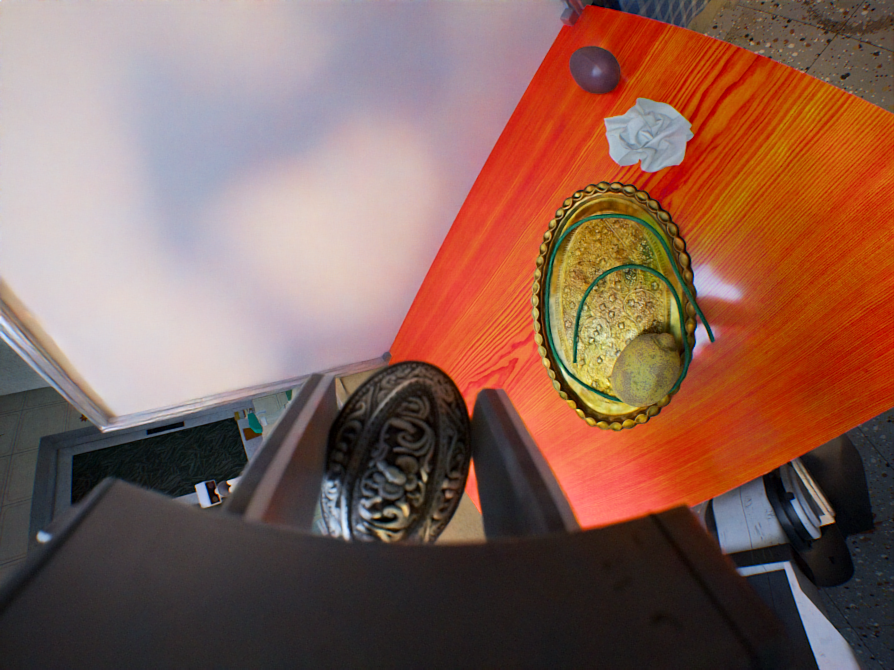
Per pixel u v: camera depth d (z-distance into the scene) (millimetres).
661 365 249
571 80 307
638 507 329
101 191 170
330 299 506
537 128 367
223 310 379
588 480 391
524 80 346
